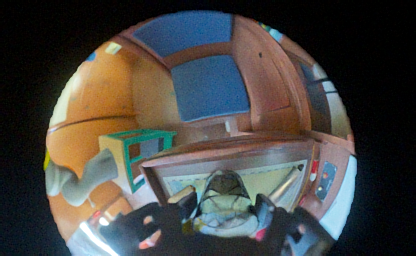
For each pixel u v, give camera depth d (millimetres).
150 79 714
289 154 120
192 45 146
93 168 249
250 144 112
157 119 946
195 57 272
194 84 357
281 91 118
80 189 142
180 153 142
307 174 117
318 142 70
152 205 65
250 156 143
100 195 434
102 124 465
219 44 150
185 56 250
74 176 122
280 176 141
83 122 232
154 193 194
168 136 855
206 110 416
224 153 124
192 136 958
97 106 357
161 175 200
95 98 283
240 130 475
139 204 1877
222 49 193
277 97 149
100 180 301
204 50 209
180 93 395
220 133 887
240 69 265
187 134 959
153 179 198
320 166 84
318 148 82
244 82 313
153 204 66
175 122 927
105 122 497
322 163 75
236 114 442
